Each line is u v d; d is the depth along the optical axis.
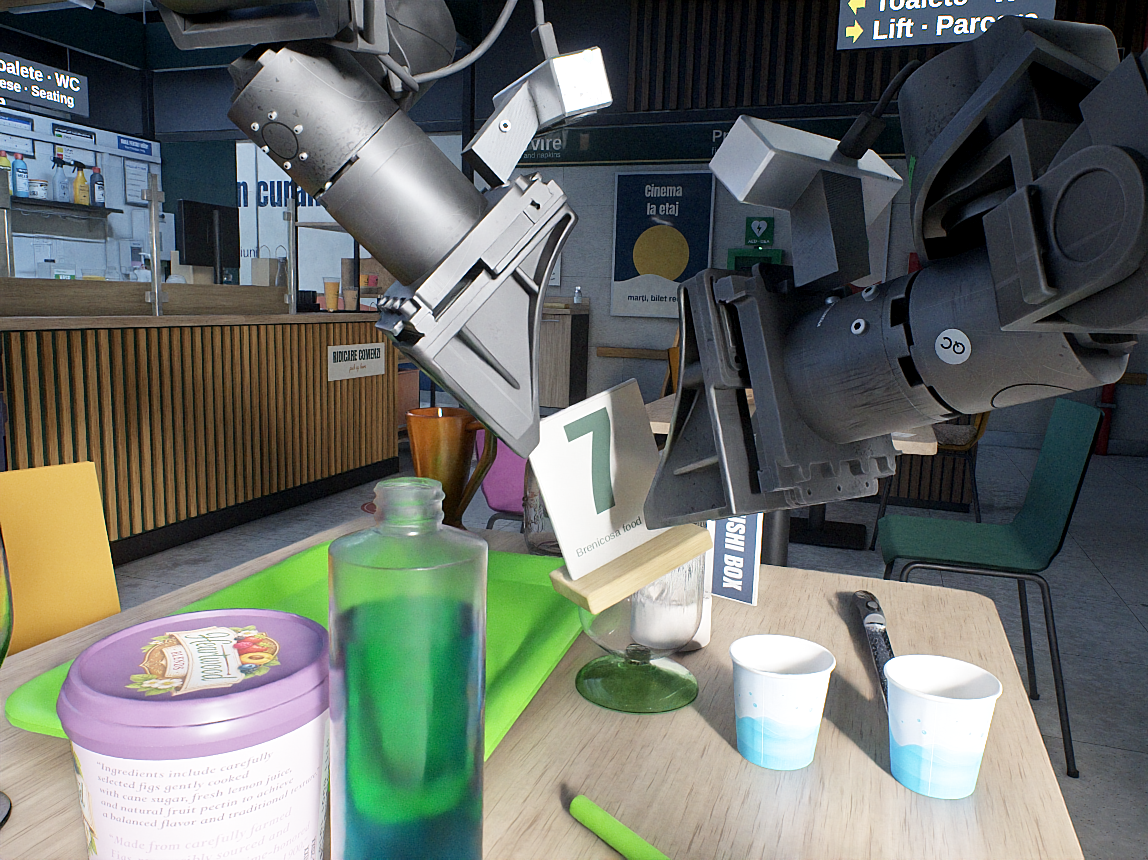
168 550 3.374
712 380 0.354
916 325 0.302
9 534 0.968
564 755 0.522
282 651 0.388
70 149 5.721
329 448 4.340
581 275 7.579
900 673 0.526
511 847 0.433
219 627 0.413
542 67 0.383
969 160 0.289
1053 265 0.233
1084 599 3.120
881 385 0.316
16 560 0.972
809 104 6.776
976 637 0.730
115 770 0.334
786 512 2.227
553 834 0.444
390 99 0.382
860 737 0.554
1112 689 2.378
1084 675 2.464
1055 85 0.273
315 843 0.386
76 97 8.234
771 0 6.737
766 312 0.348
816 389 0.336
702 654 0.677
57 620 1.003
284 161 0.374
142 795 0.334
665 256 7.275
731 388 0.358
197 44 0.357
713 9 6.923
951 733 0.476
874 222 6.694
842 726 0.568
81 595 1.026
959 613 0.786
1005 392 0.293
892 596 0.827
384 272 5.372
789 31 6.753
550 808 0.467
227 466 3.669
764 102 6.849
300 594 0.773
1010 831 0.459
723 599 0.804
